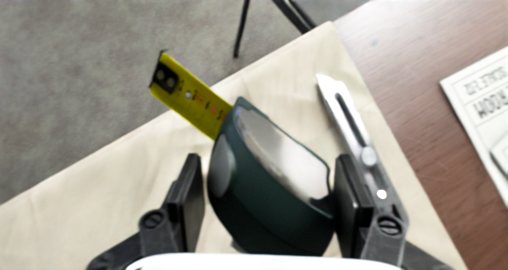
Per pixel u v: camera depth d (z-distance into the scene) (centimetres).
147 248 10.3
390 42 38.0
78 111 118.6
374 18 39.1
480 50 37.3
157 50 126.0
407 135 34.3
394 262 9.5
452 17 38.8
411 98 35.6
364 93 35.9
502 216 31.4
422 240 30.8
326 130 34.6
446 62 36.9
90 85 121.9
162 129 34.9
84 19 131.6
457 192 32.3
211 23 129.3
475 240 30.8
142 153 34.2
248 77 36.6
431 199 32.1
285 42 125.6
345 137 33.1
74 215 32.5
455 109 34.7
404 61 37.1
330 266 8.5
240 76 36.8
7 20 132.5
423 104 35.4
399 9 39.4
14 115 118.8
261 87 36.3
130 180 33.5
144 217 11.8
